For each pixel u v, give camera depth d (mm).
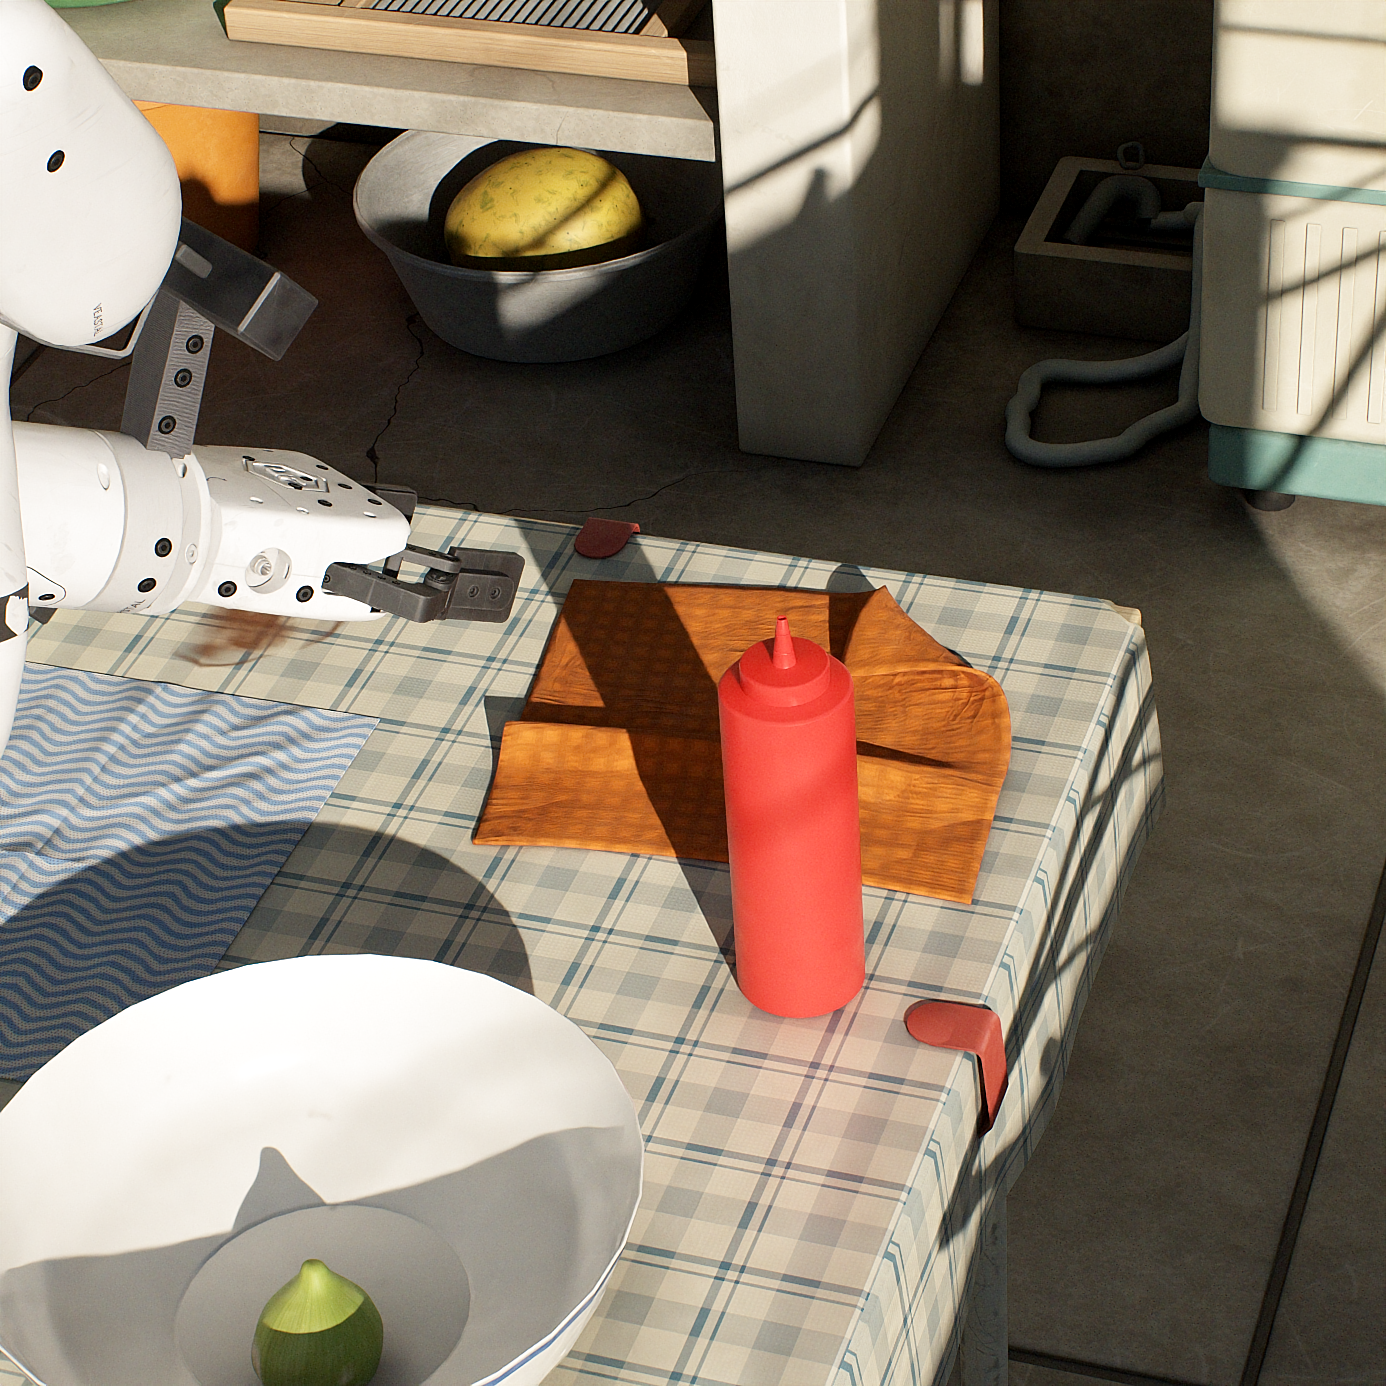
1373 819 2752
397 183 3496
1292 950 2632
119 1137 1402
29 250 1173
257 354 3438
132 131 1190
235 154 3492
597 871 1574
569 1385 1326
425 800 1624
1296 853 2724
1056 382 3308
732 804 1434
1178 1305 2348
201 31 3272
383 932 1548
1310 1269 2368
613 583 1754
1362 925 2651
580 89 3129
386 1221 1396
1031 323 3384
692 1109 1444
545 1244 1362
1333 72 2800
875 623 1683
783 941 1460
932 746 1631
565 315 3328
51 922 1566
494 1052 1410
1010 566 3065
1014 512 3133
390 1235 1389
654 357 3389
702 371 3362
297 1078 1431
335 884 1577
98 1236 1376
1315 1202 2419
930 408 3284
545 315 3326
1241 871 2710
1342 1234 2393
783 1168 1413
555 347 3366
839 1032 1477
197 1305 1365
